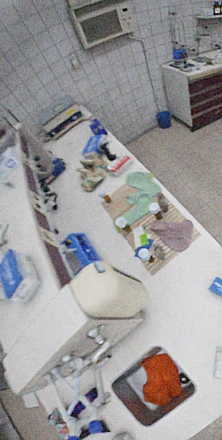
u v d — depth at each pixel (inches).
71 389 17.10
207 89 71.79
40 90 37.12
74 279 18.16
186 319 34.33
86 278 18.11
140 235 38.26
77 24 25.44
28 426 48.95
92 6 23.18
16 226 19.36
